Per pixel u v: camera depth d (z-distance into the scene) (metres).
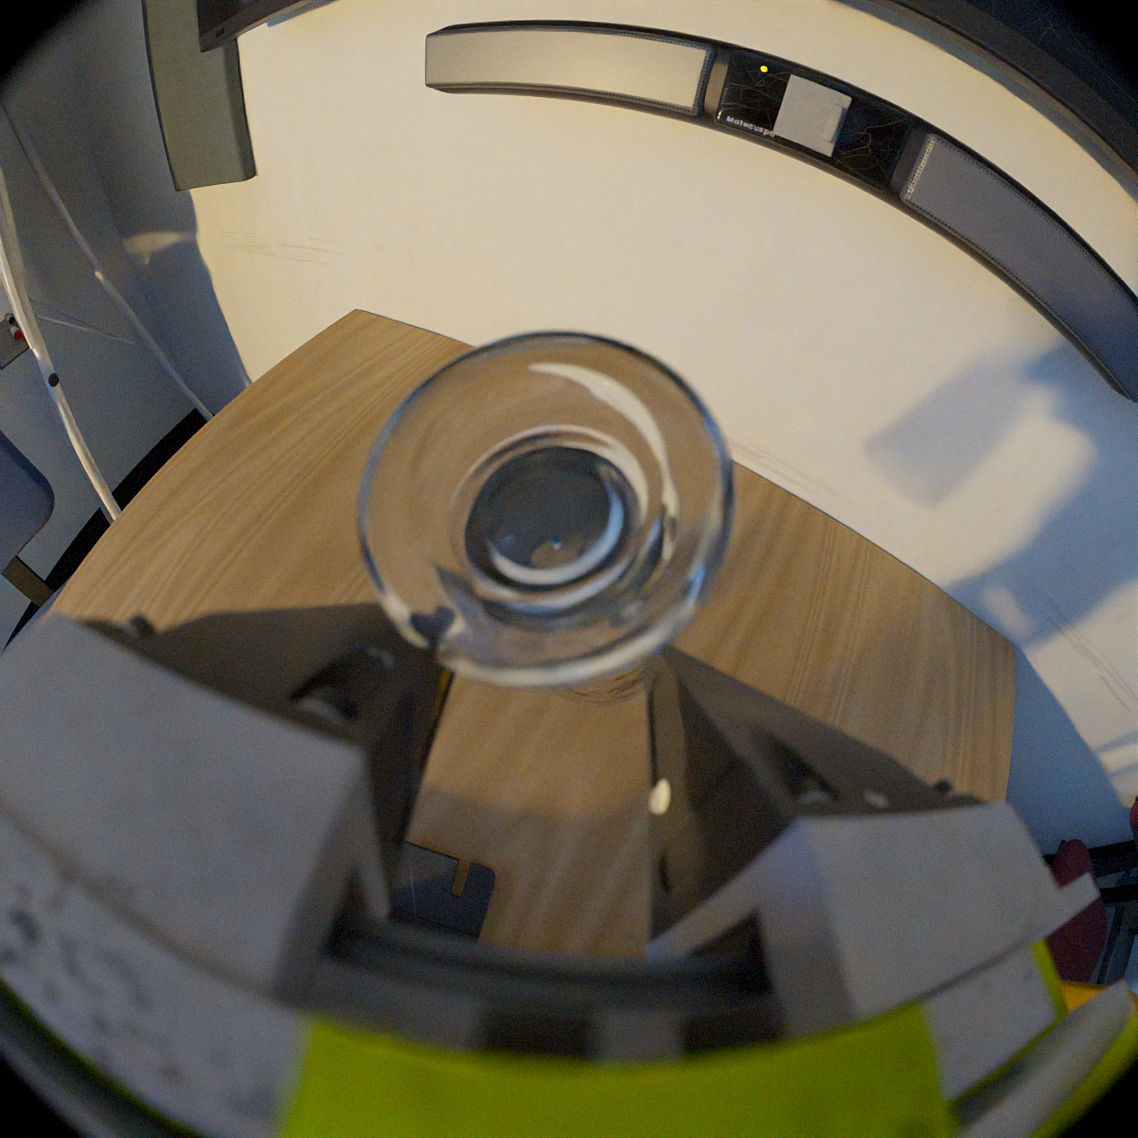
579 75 0.167
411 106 0.269
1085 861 0.389
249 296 0.624
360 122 0.294
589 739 0.309
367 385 0.458
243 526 0.356
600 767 0.300
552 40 0.149
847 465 0.385
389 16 0.180
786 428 0.394
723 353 0.370
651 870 0.062
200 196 0.443
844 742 0.059
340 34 0.197
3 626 0.697
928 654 0.371
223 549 0.343
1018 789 0.583
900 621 0.385
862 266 0.243
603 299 0.384
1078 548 0.263
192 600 0.315
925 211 0.145
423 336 0.511
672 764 0.068
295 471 0.392
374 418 0.434
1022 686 0.423
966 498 0.325
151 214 0.518
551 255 0.368
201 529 0.349
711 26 0.145
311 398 0.442
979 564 0.361
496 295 0.434
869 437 0.349
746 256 0.288
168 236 0.563
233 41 0.184
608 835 0.277
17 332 0.313
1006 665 0.374
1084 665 0.328
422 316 0.504
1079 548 0.263
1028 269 0.126
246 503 0.368
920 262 0.213
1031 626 0.359
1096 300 0.104
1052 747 0.450
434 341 0.507
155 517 0.348
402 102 0.267
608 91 0.172
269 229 0.468
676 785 0.064
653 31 0.134
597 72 0.162
